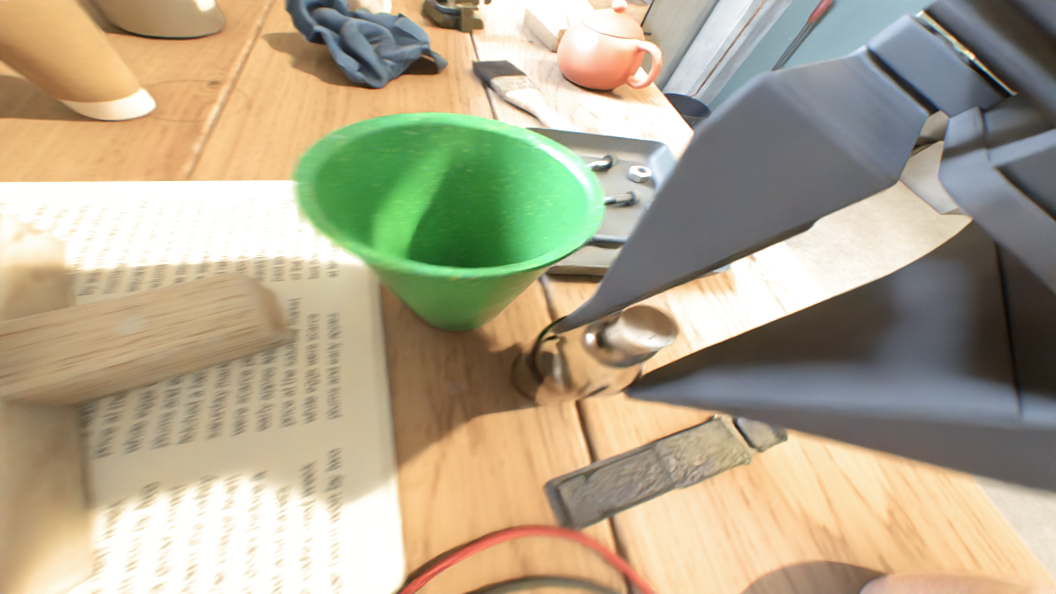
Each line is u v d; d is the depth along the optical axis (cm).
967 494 16.7
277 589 10.8
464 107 29.1
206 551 11.0
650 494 14.2
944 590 11.0
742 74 146.3
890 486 16.3
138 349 11.4
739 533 14.1
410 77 30.4
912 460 5.1
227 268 16.7
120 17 25.7
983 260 6.6
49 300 13.4
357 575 11.3
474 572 12.1
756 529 14.3
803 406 5.8
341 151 9.1
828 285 149.6
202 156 21.1
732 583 13.1
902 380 5.1
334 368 14.9
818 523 14.8
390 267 6.9
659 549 13.3
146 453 12.2
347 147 9.2
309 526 11.8
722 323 20.3
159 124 22.0
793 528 14.6
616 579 12.6
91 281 15.3
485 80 31.5
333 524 11.9
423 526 12.6
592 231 8.5
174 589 10.4
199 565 10.8
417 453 13.9
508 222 14.0
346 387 14.5
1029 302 5.2
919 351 5.4
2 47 16.5
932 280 6.9
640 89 36.8
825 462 16.5
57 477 10.5
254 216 18.8
